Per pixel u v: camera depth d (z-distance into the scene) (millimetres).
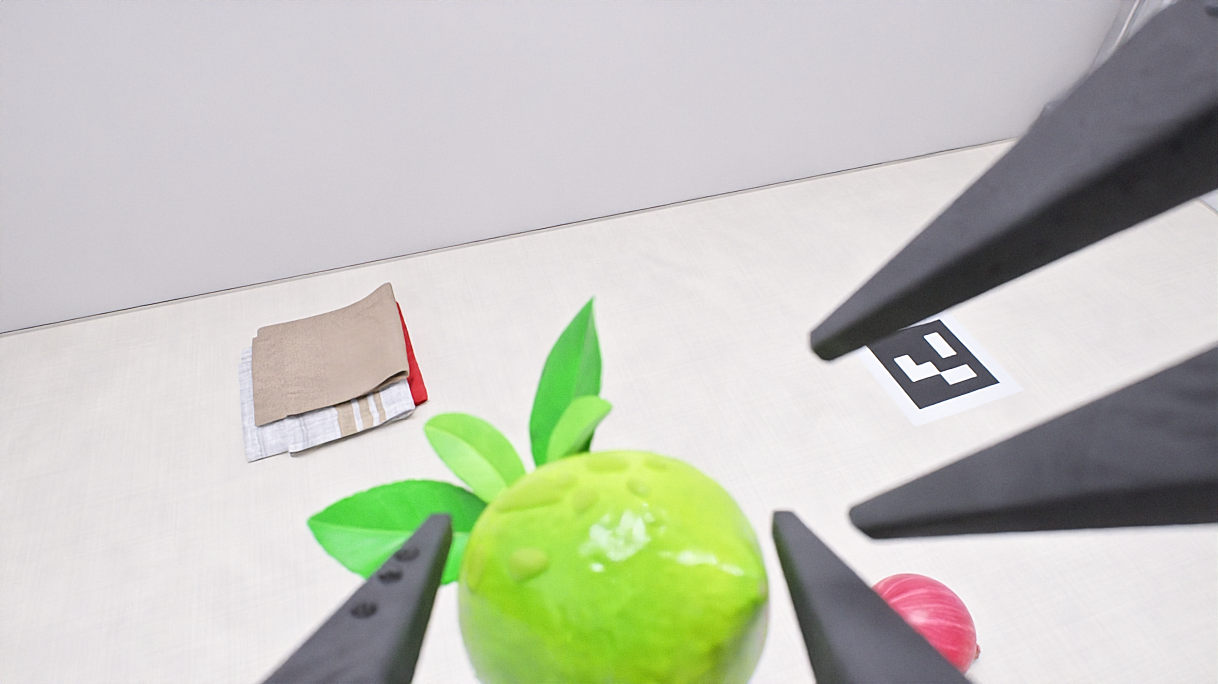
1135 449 87
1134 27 716
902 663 101
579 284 635
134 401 547
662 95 628
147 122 518
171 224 573
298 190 586
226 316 605
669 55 605
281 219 598
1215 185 109
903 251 127
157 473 507
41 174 519
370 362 549
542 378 189
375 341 562
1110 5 712
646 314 613
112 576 458
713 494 135
